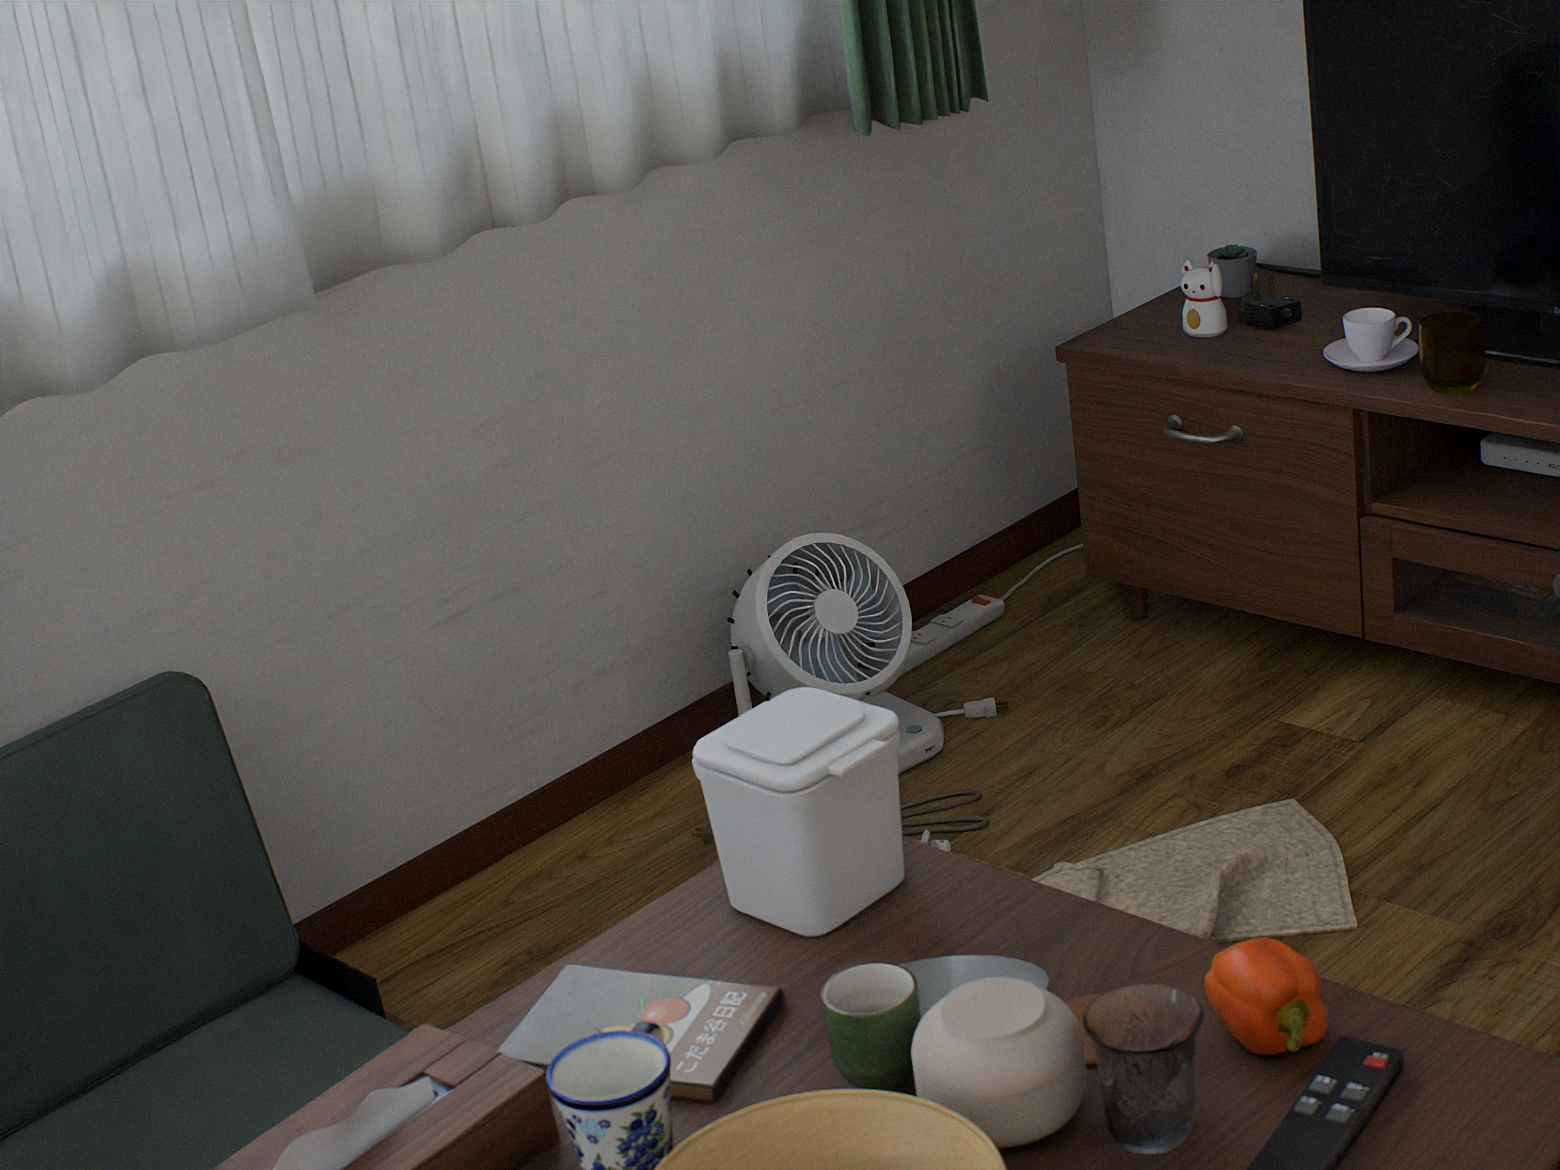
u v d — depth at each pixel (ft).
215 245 8.031
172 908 7.936
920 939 6.135
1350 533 9.480
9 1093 7.563
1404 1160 5.001
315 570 8.599
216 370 8.132
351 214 8.285
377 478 8.723
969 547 11.304
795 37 9.645
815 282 10.199
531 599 9.379
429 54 8.327
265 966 8.234
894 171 10.427
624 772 9.899
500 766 9.427
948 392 10.976
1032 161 11.104
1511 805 8.740
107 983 7.777
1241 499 9.823
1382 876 8.423
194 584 8.233
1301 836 8.740
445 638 9.100
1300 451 9.504
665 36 9.077
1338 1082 5.200
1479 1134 5.040
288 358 8.339
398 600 8.901
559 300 9.189
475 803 9.368
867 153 10.281
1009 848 9.010
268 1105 7.578
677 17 9.659
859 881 6.253
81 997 7.712
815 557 9.581
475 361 8.949
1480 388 9.026
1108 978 5.839
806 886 6.135
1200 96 10.880
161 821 7.908
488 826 9.417
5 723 7.789
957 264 10.852
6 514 7.650
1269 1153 5.006
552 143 8.853
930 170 10.597
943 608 11.174
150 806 7.881
